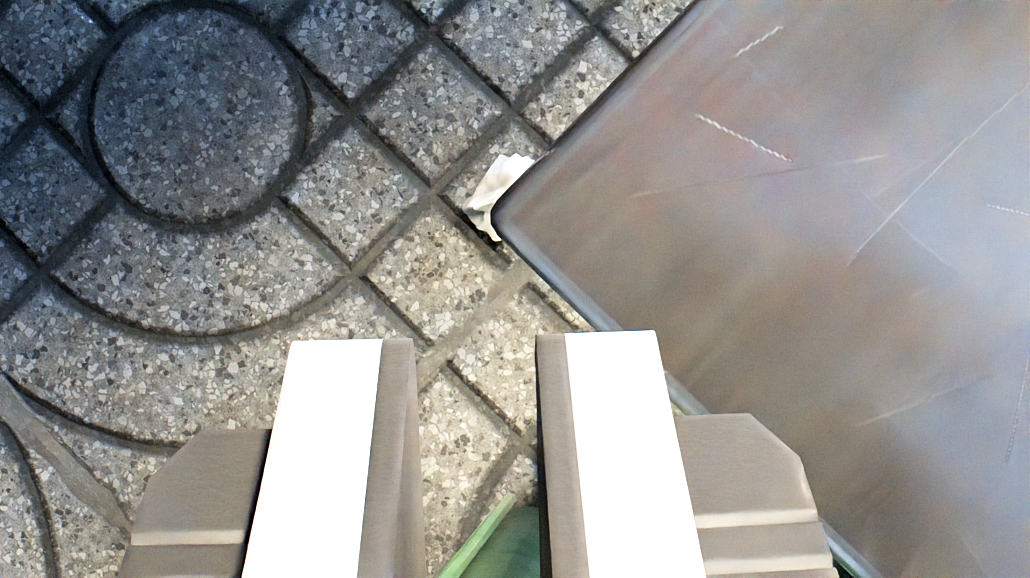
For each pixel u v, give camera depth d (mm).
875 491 205
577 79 1010
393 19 1017
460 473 998
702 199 208
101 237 1015
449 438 1000
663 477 84
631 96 209
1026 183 206
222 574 82
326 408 90
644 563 77
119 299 1012
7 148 1021
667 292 207
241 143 1015
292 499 82
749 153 208
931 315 206
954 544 204
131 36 1022
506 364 1001
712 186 208
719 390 206
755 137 208
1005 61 207
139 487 1005
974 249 206
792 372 206
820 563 84
